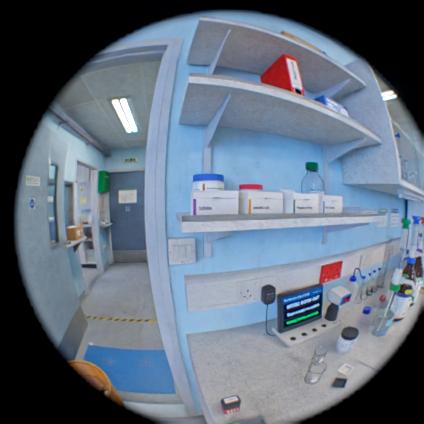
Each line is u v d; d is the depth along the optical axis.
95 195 3.144
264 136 0.678
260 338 0.646
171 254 0.601
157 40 0.478
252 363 0.506
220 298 0.638
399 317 0.499
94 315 1.840
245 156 0.665
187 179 0.617
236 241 0.690
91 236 3.659
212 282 0.622
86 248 3.502
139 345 1.520
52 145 1.024
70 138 1.752
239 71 0.615
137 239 4.098
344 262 0.810
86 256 3.452
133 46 0.452
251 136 0.663
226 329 0.715
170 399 0.895
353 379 0.318
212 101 0.419
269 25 0.613
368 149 0.626
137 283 3.056
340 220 0.471
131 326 1.825
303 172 0.744
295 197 0.463
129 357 1.296
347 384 0.308
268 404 0.315
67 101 1.178
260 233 0.714
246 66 0.573
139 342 1.569
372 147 0.601
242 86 0.353
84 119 1.807
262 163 0.687
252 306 0.743
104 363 1.093
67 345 0.932
